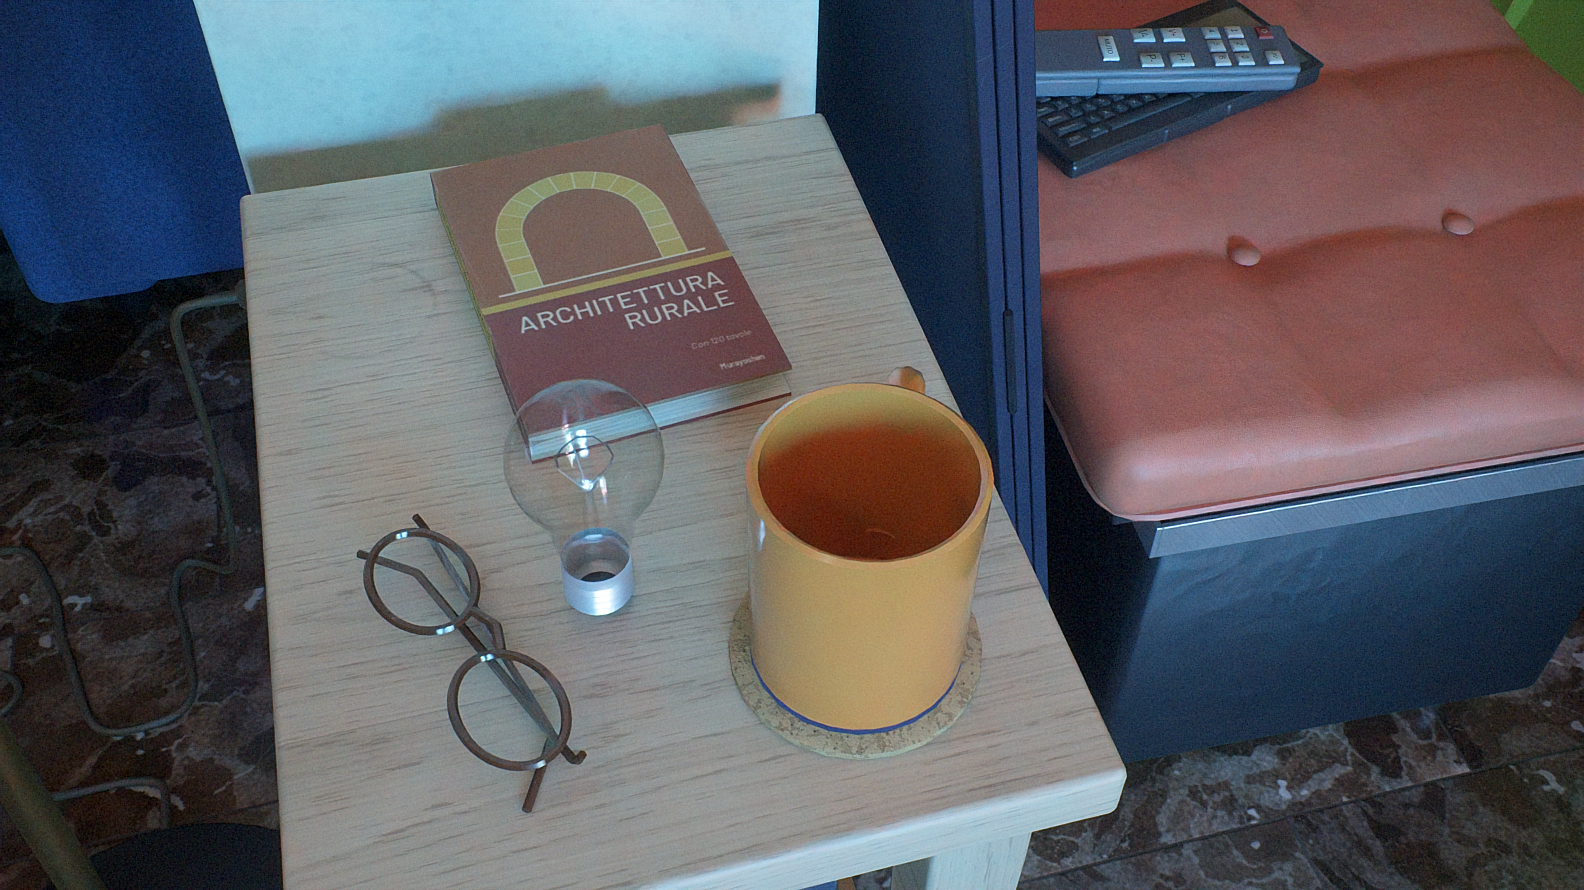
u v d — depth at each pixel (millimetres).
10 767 823
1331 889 1160
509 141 849
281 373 695
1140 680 1080
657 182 761
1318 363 955
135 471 1389
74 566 1320
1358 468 934
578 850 548
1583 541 1078
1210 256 1020
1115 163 1056
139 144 1344
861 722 570
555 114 845
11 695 1238
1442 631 1124
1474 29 1181
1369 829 1193
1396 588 1068
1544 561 1086
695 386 672
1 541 1335
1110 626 1067
